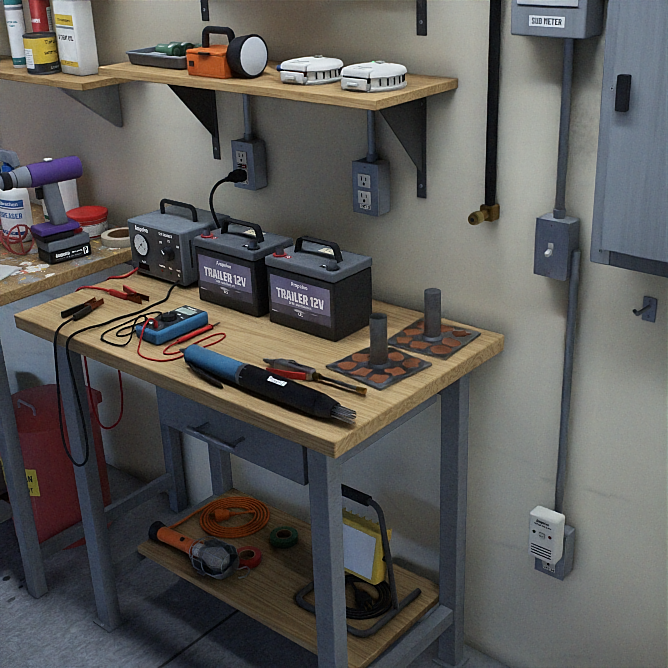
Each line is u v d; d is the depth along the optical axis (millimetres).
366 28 2085
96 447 2937
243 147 2380
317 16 2160
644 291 1867
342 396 1858
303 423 1768
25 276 2526
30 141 3057
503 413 2189
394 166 2159
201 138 2538
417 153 2084
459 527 2281
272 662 2487
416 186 2138
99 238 2792
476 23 1911
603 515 2103
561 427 2063
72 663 2508
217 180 2551
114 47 2644
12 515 2864
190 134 2560
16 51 2712
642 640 2145
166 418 2111
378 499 2554
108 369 3199
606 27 1635
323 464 1821
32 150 3066
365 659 2203
